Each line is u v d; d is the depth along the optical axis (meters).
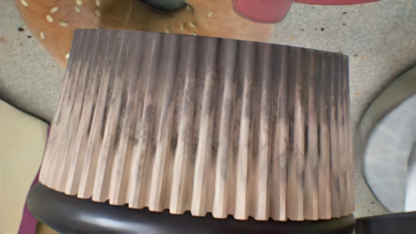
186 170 0.147
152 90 0.149
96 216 0.148
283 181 0.149
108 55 0.154
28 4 0.322
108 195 0.151
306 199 0.154
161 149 0.147
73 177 0.155
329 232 0.154
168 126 0.148
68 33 0.331
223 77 0.148
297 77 0.153
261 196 0.148
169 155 0.148
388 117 0.372
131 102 0.150
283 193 0.149
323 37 0.358
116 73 0.153
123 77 0.152
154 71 0.149
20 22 0.382
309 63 0.154
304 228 0.150
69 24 0.327
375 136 0.383
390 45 0.355
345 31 0.353
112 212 0.148
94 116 0.154
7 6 0.375
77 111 0.159
